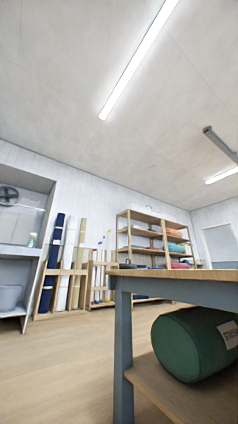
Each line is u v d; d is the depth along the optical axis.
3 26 1.499
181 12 1.399
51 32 1.531
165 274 0.569
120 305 0.787
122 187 4.215
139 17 1.431
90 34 1.539
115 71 1.820
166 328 0.701
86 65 1.772
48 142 2.848
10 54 1.693
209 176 3.758
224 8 1.374
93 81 1.920
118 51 1.654
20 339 1.391
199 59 1.705
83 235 2.799
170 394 0.546
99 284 2.701
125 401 0.637
